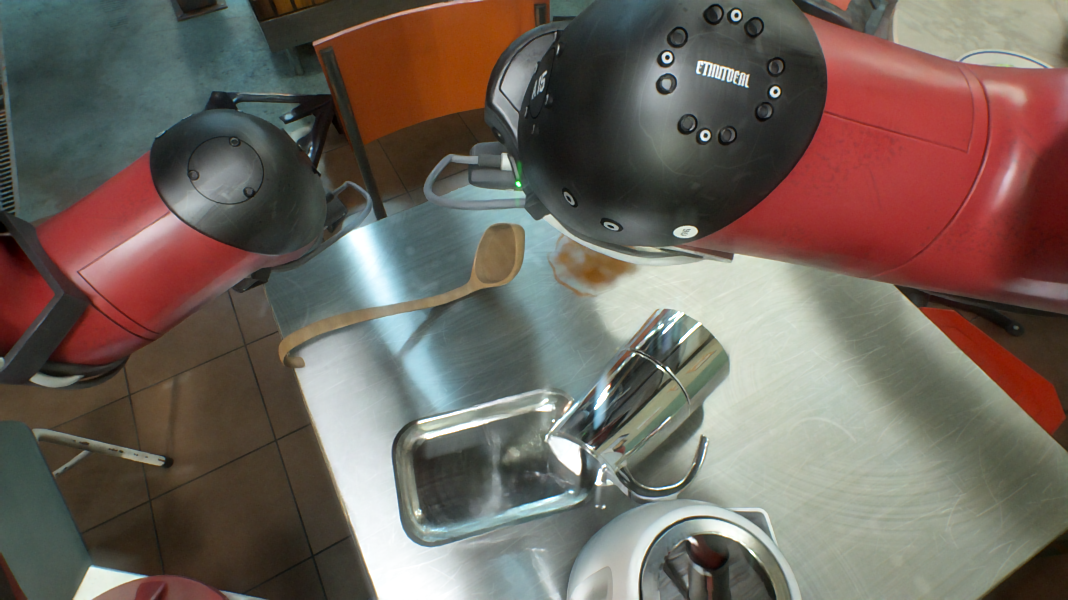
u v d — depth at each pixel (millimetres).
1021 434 607
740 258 726
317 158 1636
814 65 160
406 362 649
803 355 655
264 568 1214
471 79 984
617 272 713
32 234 283
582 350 657
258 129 311
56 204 1738
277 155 312
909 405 624
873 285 705
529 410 617
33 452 894
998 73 186
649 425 515
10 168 1824
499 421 611
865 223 183
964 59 905
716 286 704
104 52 2123
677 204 170
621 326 674
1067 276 166
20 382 269
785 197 175
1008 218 176
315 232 378
